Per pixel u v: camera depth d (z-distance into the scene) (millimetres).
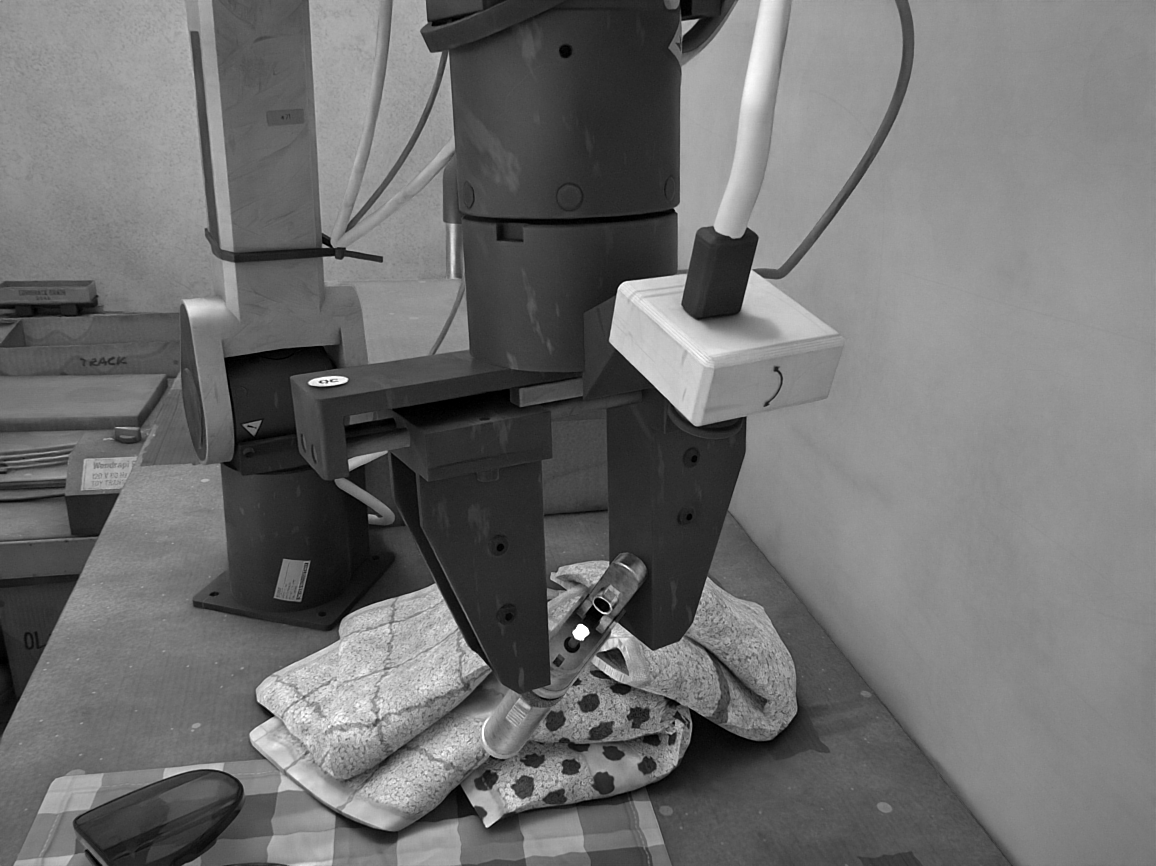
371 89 480
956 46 441
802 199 598
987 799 442
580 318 241
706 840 423
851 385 548
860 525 545
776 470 653
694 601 303
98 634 547
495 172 235
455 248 1178
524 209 234
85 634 546
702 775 461
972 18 429
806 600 617
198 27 464
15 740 464
